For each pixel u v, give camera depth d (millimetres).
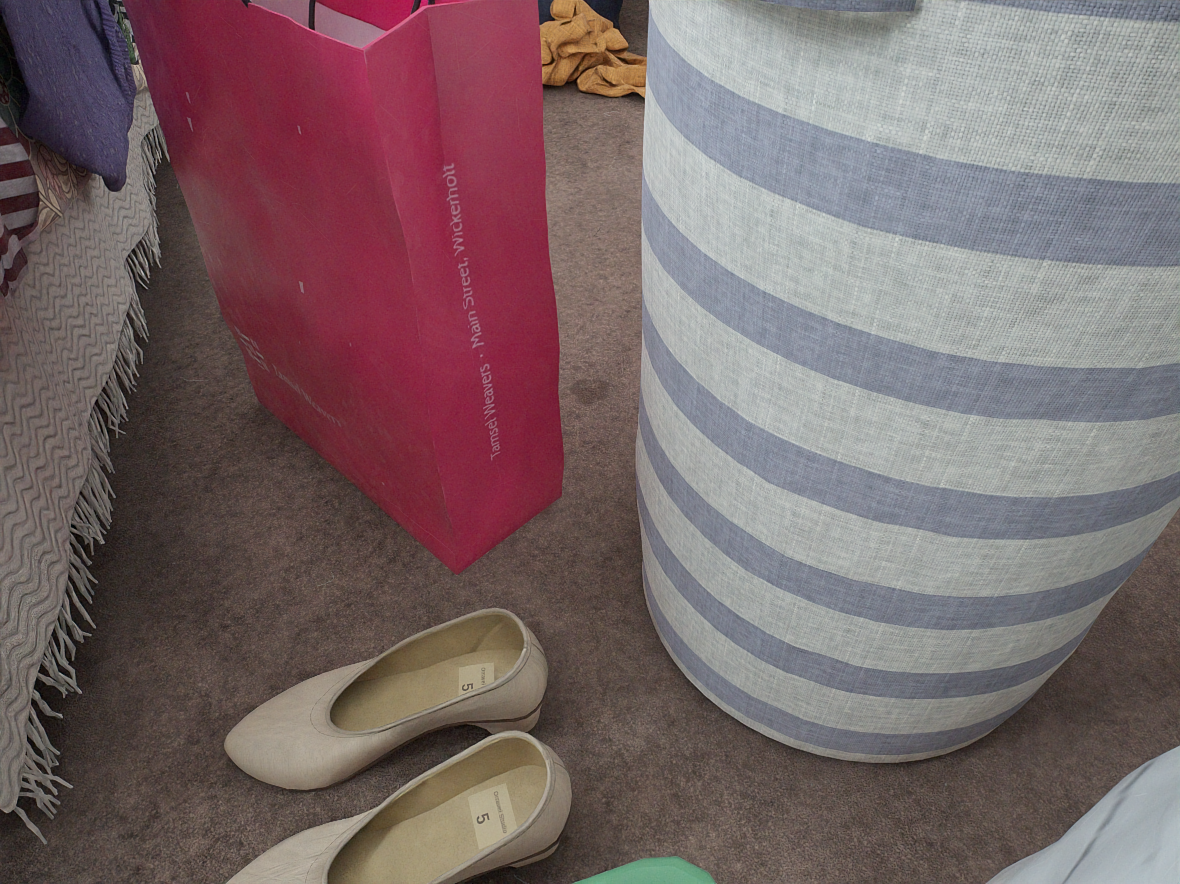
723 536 526
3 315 662
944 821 606
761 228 368
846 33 292
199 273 1127
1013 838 597
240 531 804
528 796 568
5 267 557
